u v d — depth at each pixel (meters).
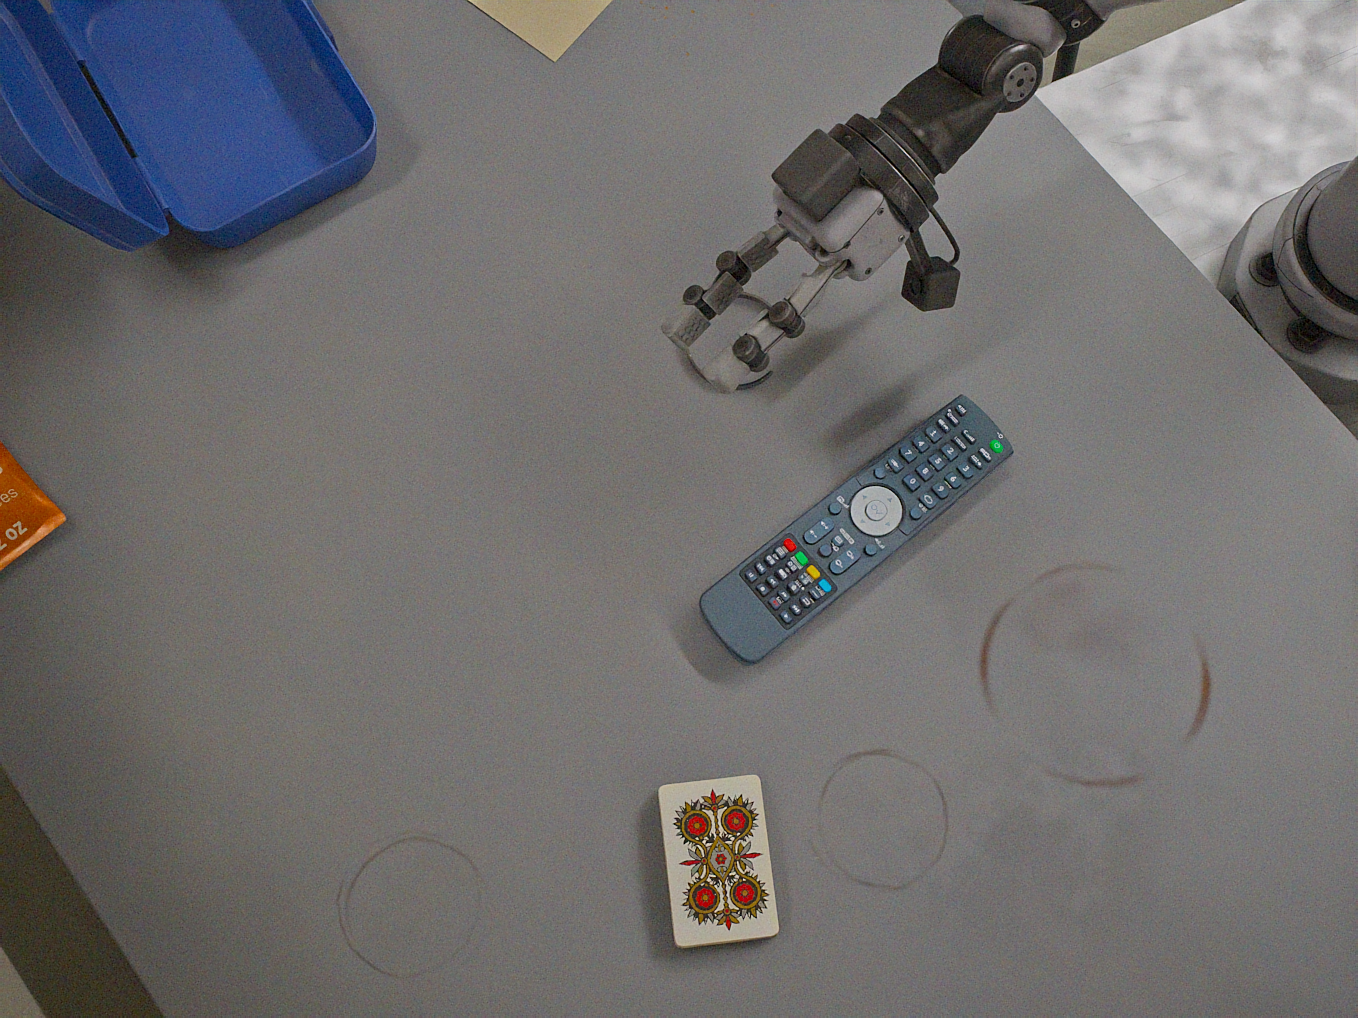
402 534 0.973
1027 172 1.037
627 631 0.956
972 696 0.944
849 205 0.847
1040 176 1.036
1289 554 0.967
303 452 0.988
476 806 0.929
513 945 0.908
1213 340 1.004
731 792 0.914
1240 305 1.107
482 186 1.036
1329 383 1.100
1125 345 1.004
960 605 0.959
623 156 1.041
